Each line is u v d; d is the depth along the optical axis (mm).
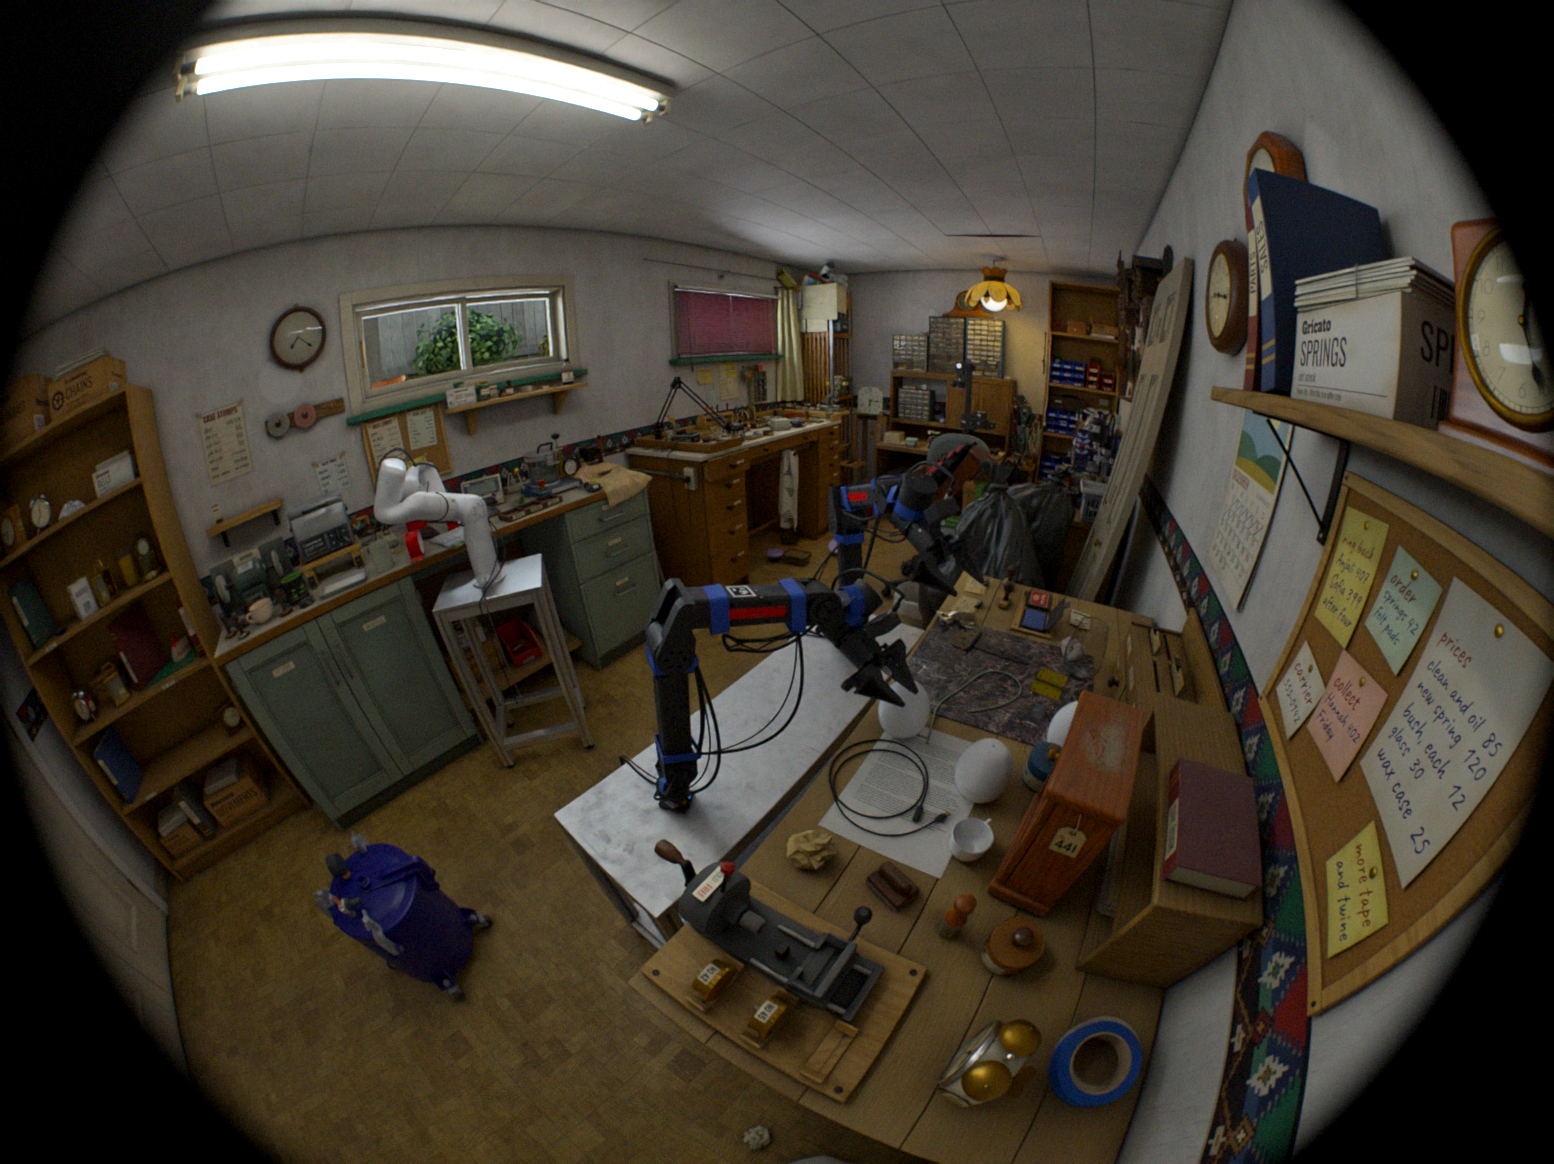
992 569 1511
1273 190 183
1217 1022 160
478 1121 371
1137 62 424
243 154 303
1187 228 847
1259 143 254
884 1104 254
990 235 2249
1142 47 367
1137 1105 156
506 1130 376
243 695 780
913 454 4236
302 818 1059
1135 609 1404
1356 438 129
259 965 438
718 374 3202
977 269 3228
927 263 3225
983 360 3319
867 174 1511
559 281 2000
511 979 799
